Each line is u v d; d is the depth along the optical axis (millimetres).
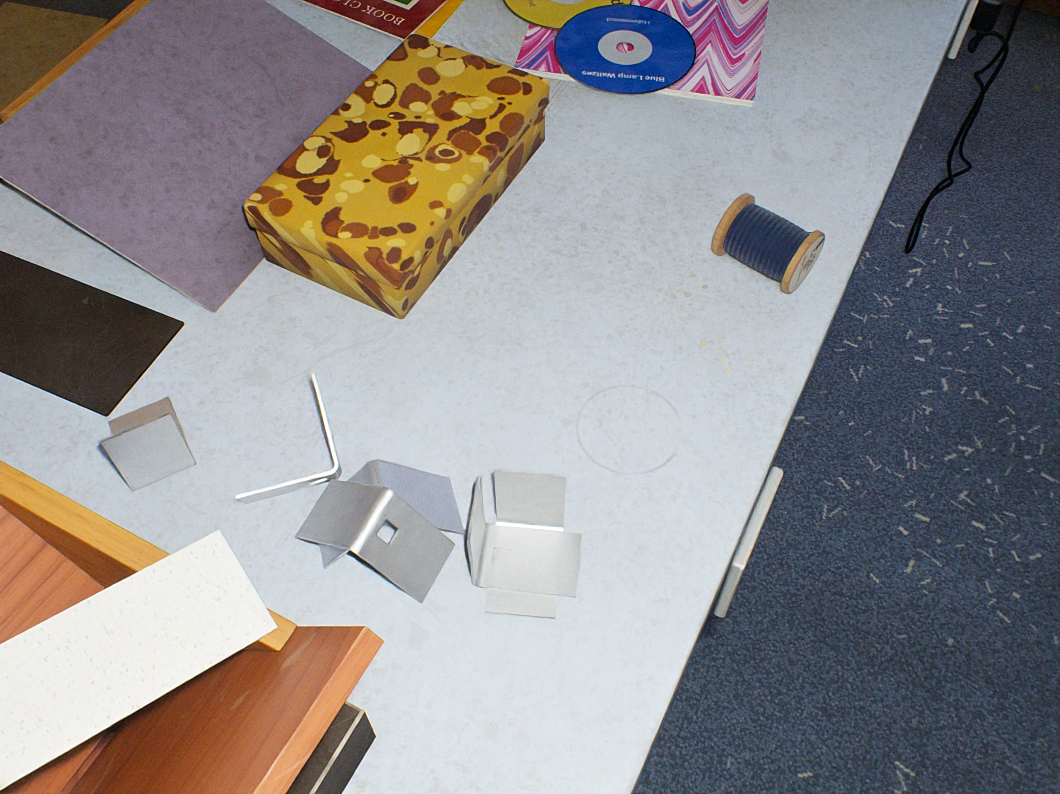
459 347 682
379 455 634
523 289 711
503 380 667
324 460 632
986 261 1826
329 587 583
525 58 848
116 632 361
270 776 303
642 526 606
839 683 1386
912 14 893
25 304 700
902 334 1731
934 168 1964
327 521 575
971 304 1769
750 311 700
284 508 612
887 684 1385
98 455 634
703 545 599
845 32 878
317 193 685
